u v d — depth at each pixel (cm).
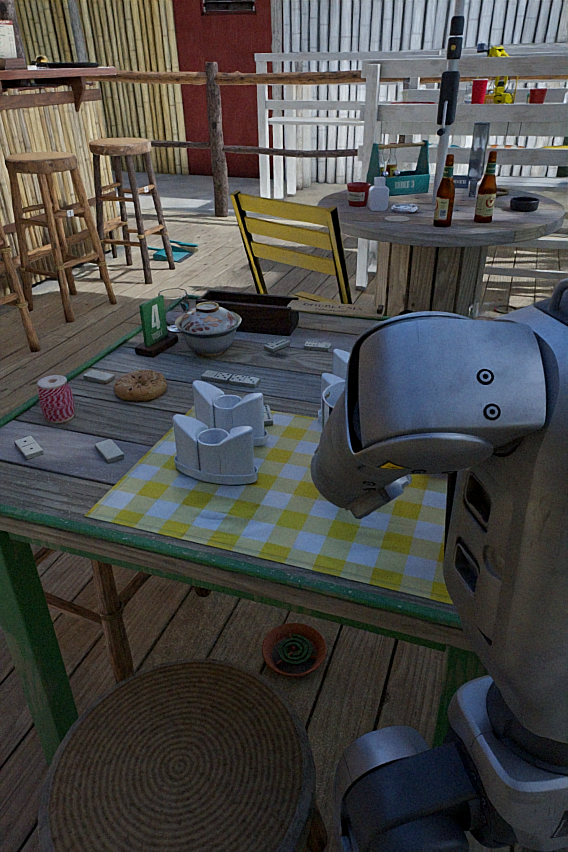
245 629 158.1
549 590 34.7
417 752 56.5
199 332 117.5
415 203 254.3
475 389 30.6
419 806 52.3
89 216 339.3
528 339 31.5
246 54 667.4
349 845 61.6
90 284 398.1
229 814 76.2
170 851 72.9
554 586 34.4
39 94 369.7
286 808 76.7
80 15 704.2
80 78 389.1
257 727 85.6
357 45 623.5
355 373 38.6
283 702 88.9
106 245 452.5
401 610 65.7
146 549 74.8
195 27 671.6
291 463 90.4
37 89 369.3
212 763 81.5
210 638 155.7
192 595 168.1
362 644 153.7
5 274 369.0
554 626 36.1
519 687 39.8
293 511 80.9
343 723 136.0
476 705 54.0
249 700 89.1
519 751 50.2
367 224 224.6
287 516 80.0
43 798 78.8
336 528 77.9
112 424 100.9
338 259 191.9
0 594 98.6
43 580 173.9
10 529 81.9
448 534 44.5
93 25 705.1
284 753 82.5
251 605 164.9
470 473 39.7
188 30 675.4
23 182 370.9
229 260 441.9
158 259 441.9
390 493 48.8
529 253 446.7
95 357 121.3
